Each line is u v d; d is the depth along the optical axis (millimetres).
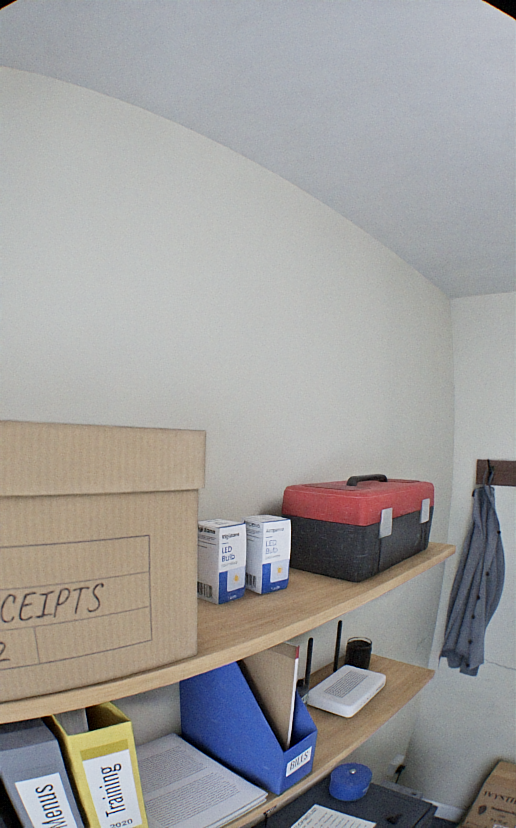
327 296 1058
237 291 849
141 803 382
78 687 351
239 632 527
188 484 442
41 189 554
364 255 1193
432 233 1144
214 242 804
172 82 588
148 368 715
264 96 635
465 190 871
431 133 680
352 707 815
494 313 1559
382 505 780
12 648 307
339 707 827
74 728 404
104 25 410
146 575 411
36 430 330
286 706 609
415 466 1418
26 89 491
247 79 586
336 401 1083
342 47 478
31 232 553
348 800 977
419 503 912
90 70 521
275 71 560
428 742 1602
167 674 417
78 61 489
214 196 800
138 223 685
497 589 1474
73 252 607
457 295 1647
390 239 1231
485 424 1596
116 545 388
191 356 776
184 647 442
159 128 694
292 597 668
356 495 749
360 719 807
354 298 1146
